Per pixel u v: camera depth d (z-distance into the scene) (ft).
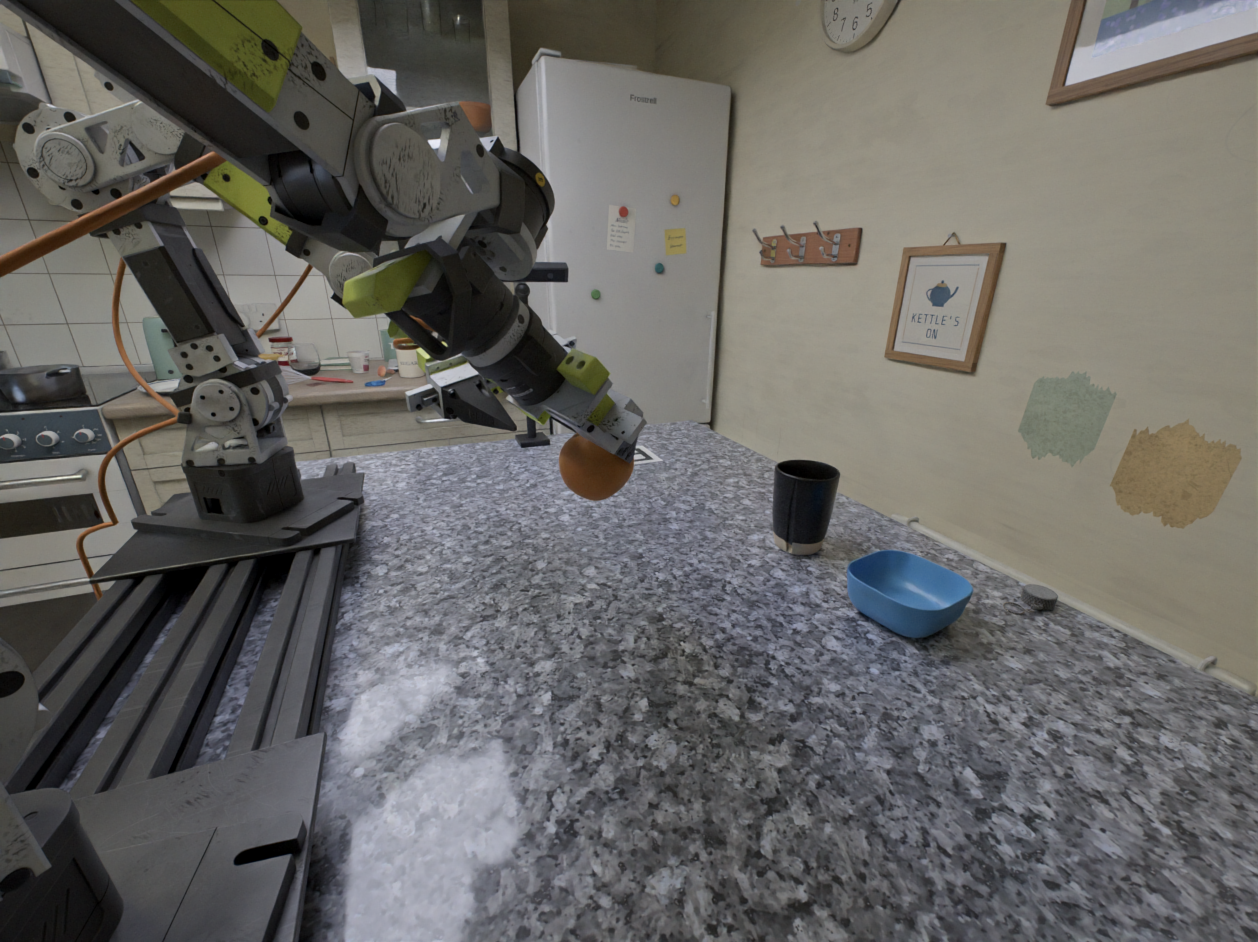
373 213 0.849
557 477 2.935
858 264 4.293
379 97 0.824
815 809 1.117
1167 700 1.416
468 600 1.821
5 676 0.568
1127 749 1.267
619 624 1.703
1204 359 2.498
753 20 5.052
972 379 3.547
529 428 3.478
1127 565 2.887
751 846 1.043
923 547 2.209
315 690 1.350
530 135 5.267
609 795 1.143
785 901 0.952
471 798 1.133
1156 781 1.186
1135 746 1.275
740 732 1.304
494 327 1.159
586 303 5.486
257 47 0.661
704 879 0.985
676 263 5.717
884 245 4.041
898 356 3.996
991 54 3.171
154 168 1.575
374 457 3.227
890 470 4.274
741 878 0.987
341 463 3.120
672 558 2.104
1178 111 2.466
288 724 1.149
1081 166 2.837
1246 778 1.196
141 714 1.175
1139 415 2.751
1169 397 2.632
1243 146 2.295
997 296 3.326
